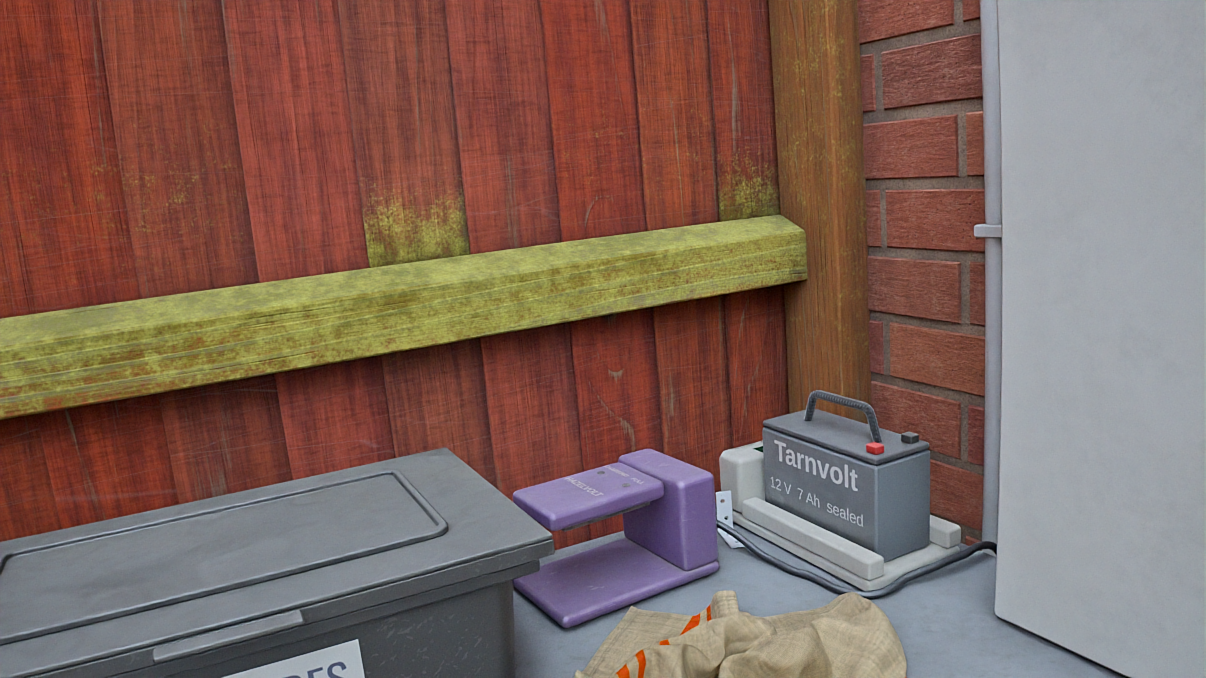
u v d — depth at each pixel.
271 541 0.556
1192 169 0.437
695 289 0.936
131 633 0.443
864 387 1.003
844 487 0.709
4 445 0.695
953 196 0.853
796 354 1.050
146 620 0.458
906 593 0.667
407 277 0.806
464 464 0.688
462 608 0.536
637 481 0.706
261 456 0.800
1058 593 0.557
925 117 0.870
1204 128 0.427
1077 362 0.520
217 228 0.754
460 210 0.859
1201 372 0.450
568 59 0.883
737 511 0.830
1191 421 0.459
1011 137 0.536
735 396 1.041
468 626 0.540
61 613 0.468
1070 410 0.530
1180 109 0.437
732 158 0.994
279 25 0.752
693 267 0.931
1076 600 0.545
